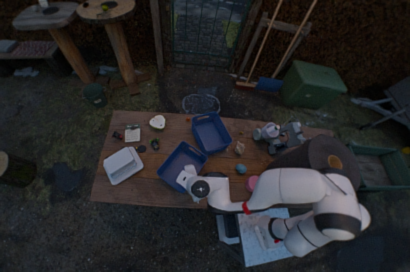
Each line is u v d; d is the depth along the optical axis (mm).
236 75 2482
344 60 2112
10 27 1807
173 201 869
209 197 579
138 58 2349
